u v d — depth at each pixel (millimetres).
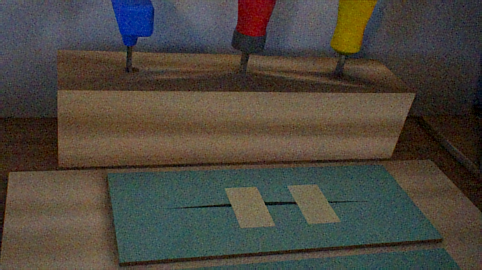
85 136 417
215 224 383
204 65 459
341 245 382
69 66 424
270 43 521
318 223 399
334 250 382
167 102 417
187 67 452
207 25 496
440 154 524
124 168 437
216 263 356
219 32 502
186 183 418
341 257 372
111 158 433
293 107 447
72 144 418
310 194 428
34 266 333
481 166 488
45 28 463
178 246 359
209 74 446
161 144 437
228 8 491
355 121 471
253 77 452
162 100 415
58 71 415
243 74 456
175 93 414
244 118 442
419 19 545
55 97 500
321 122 463
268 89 437
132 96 407
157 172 425
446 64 586
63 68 420
